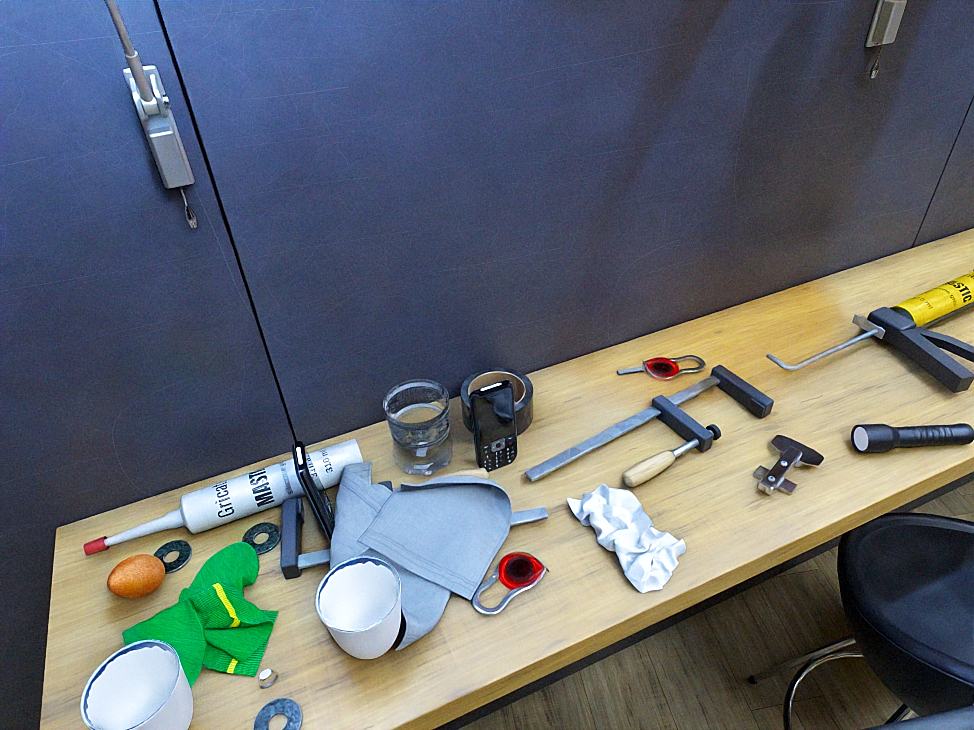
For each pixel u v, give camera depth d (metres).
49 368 0.700
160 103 0.569
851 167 1.037
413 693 0.637
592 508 0.779
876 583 1.089
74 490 0.797
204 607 0.693
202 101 0.617
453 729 1.602
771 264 1.092
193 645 0.669
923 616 1.048
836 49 0.890
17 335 0.668
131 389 0.752
